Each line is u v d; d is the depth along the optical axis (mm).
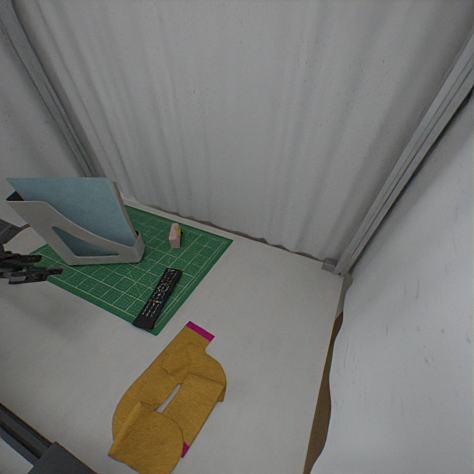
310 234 796
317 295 726
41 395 509
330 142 561
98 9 587
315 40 450
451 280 251
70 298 688
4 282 724
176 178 866
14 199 596
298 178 671
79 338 601
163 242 879
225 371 554
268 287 743
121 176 1020
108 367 552
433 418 226
